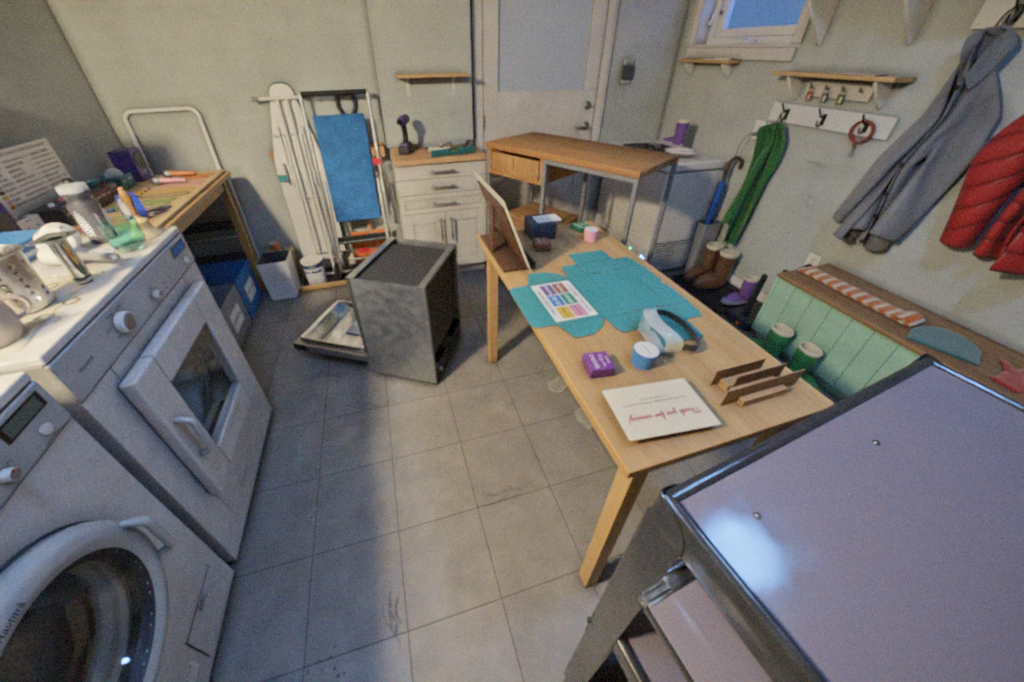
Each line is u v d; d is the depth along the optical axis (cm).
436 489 146.5
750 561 34.1
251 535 131.8
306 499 142.9
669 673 54.7
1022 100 133.0
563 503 141.7
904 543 35.1
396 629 110.0
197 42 201.6
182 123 219.7
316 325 211.5
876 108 173.2
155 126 216.6
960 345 146.4
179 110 214.3
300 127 236.1
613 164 181.8
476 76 251.2
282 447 162.0
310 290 268.7
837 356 176.4
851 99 181.9
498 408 180.1
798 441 44.7
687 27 269.1
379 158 247.6
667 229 265.7
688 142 287.7
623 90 286.5
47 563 59.2
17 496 60.6
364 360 194.9
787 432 45.2
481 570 123.1
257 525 134.7
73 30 184.7
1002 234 137.2
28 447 63.4
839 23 182.0
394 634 109.0
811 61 197.0
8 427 60.6
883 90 167.1
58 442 69.3
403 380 195.5
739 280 264.3
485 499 143.2
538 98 272.1
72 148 179.7
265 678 100.7
